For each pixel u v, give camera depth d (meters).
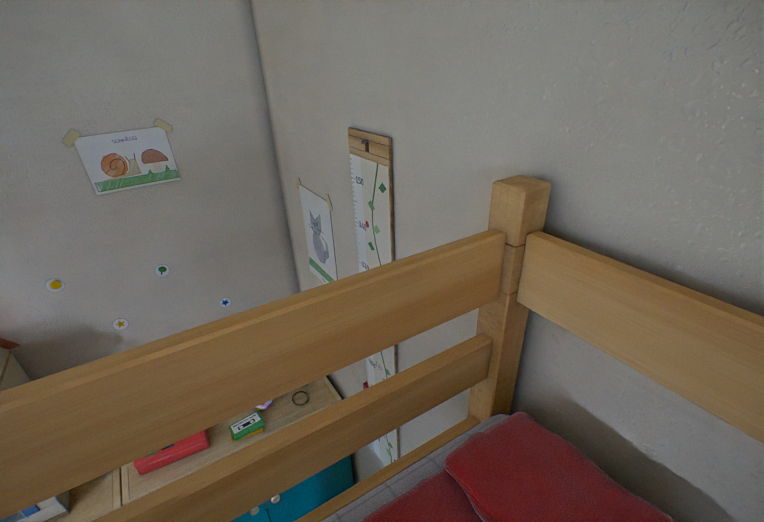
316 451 0.406
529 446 0.409
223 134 1.147
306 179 1.081
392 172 0.694
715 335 0.294
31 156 0.946
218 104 1.108
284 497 1.407
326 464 0.424
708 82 0.290
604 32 0.340
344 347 0.366
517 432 0.426
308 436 0.390
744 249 0.301
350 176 0.843
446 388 0.488
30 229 1.002
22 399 0.242
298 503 1.464
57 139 0.958
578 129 0.385
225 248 1.290
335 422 0.403
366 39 0.644
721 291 0.322
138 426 0.288
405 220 0.706
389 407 0.441
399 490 0.419
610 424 0.456
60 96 0.929
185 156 1.119
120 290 1.174
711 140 0.299
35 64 0.886
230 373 0.311
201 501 0.351
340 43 0.717
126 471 1.168
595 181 0.386
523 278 0.442
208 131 1.123
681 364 0.322
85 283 1.118
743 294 0.310
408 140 0.628
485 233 0.425
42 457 0.261
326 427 0.399
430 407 0.486
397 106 0.626
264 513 1.385
